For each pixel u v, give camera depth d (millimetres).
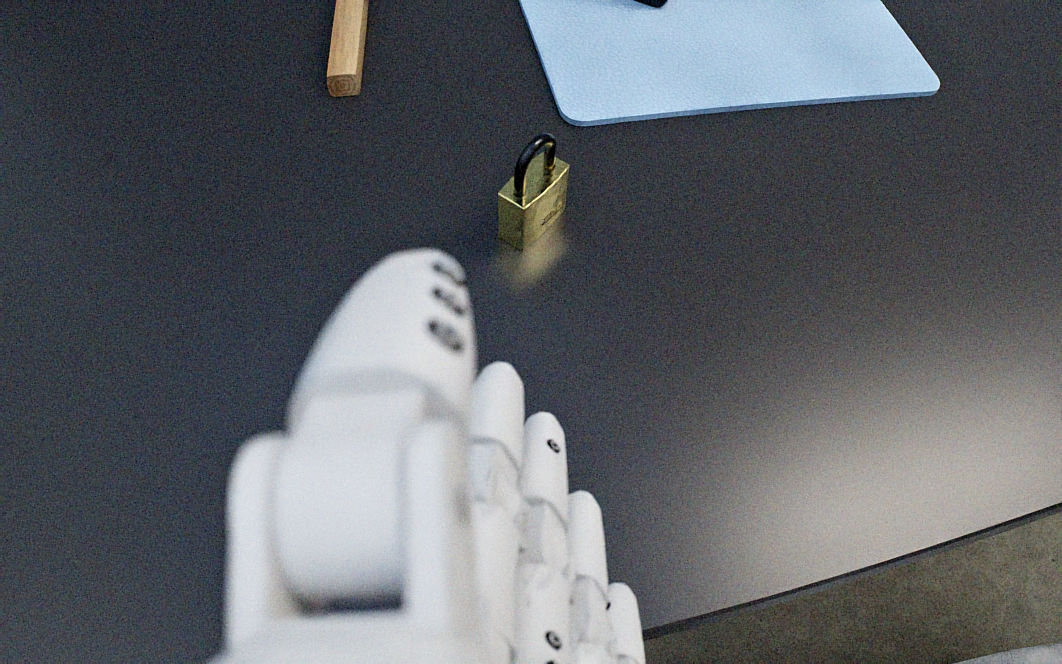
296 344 338
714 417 328
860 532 304
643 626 284
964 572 1085
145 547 290
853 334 351
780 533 303
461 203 379
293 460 52
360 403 59
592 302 354
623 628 175
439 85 420
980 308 361
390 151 395
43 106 409
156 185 380
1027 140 424
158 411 319
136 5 455
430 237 368
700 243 372
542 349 341
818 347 346
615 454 318
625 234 373
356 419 57
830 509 309
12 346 332
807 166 401
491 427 151
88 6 455
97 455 308
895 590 1071
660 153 400
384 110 409
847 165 404
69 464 305
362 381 60
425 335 64
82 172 384
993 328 356
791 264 369
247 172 386
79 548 288
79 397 321
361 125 403
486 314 348
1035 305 364
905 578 1080
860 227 382
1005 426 330
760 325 351
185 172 385
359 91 414
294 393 326
